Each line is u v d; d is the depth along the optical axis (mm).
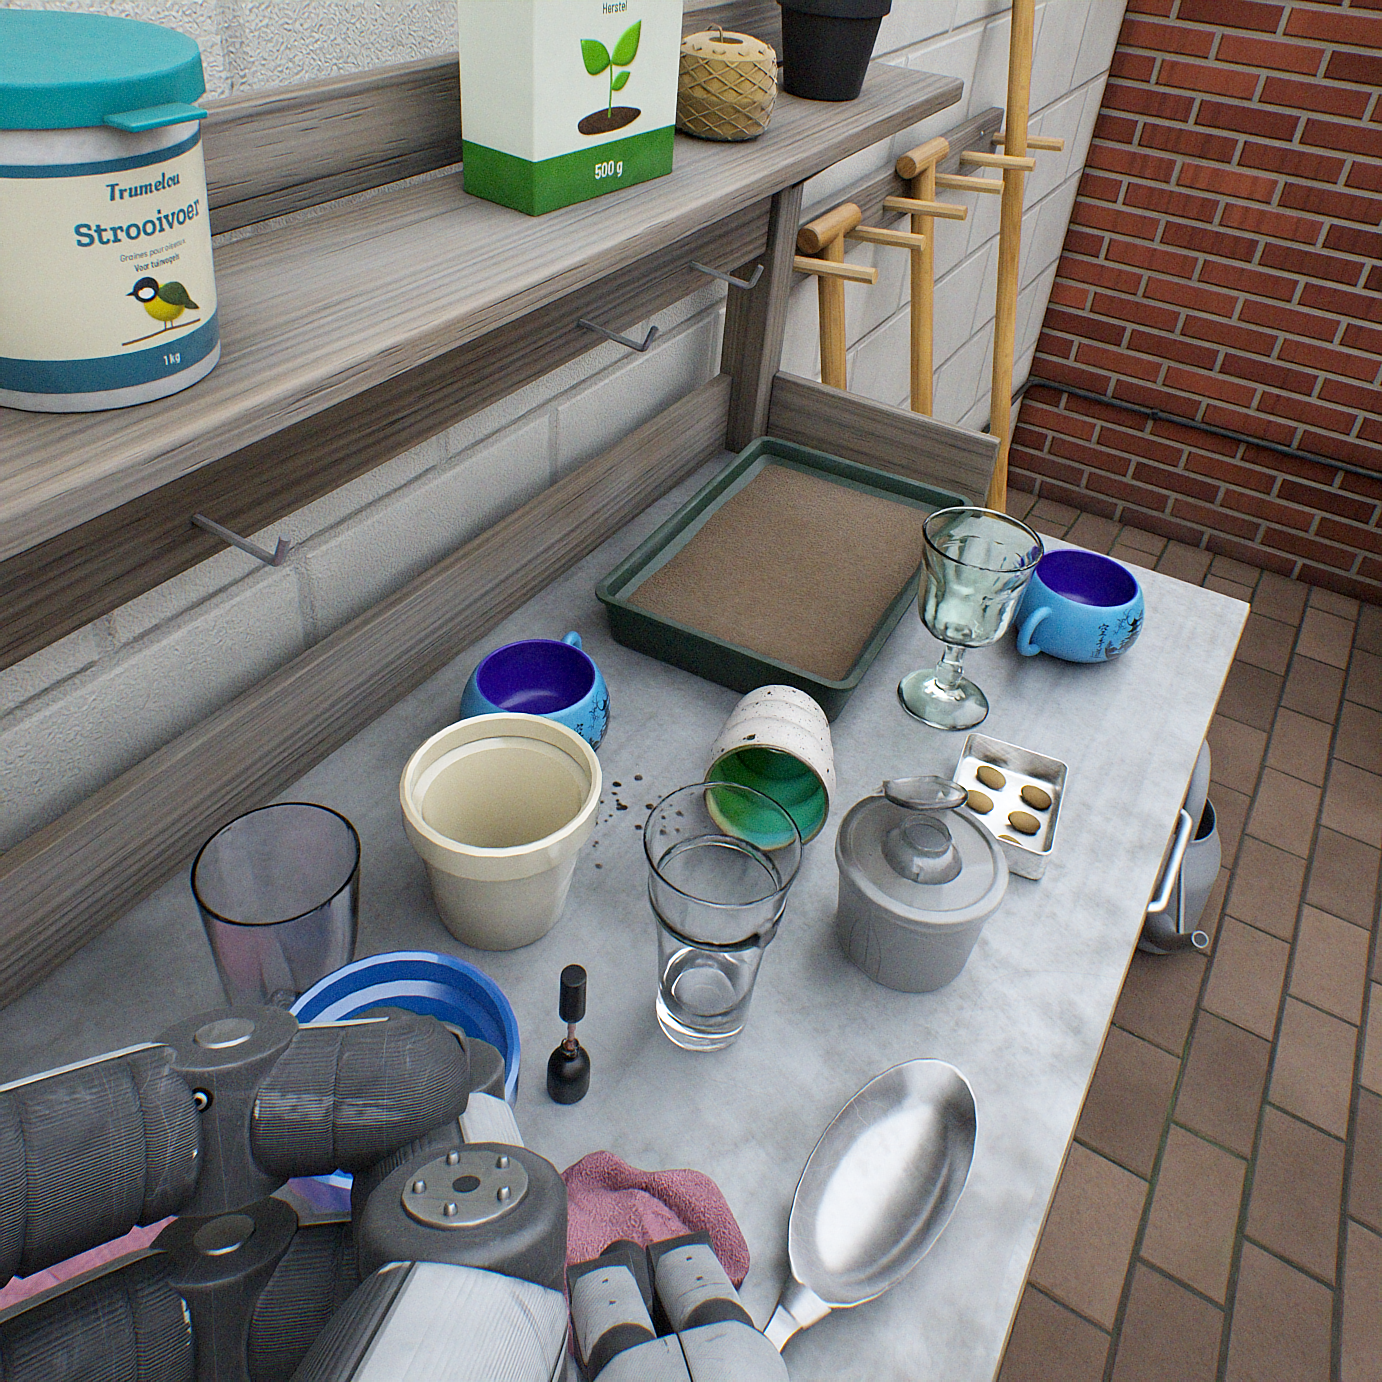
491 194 684
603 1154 619
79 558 604
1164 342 2719
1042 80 2122
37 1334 169
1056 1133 682
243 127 597
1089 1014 748
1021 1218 641
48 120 384
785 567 1069
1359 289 2482
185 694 804
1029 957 780
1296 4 2329
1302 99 2390
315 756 861
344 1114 179
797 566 1071
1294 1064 1731
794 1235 603
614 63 680
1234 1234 1526
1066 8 2098
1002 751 912
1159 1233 1515
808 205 1425
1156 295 2684
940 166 1731
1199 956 1872
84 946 731
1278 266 2538
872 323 1775
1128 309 2727
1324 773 2253
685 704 954
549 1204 161
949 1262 619
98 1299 174
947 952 723
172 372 457
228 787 792
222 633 815
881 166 1589
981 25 1744
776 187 806
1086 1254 1484
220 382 475
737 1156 654
